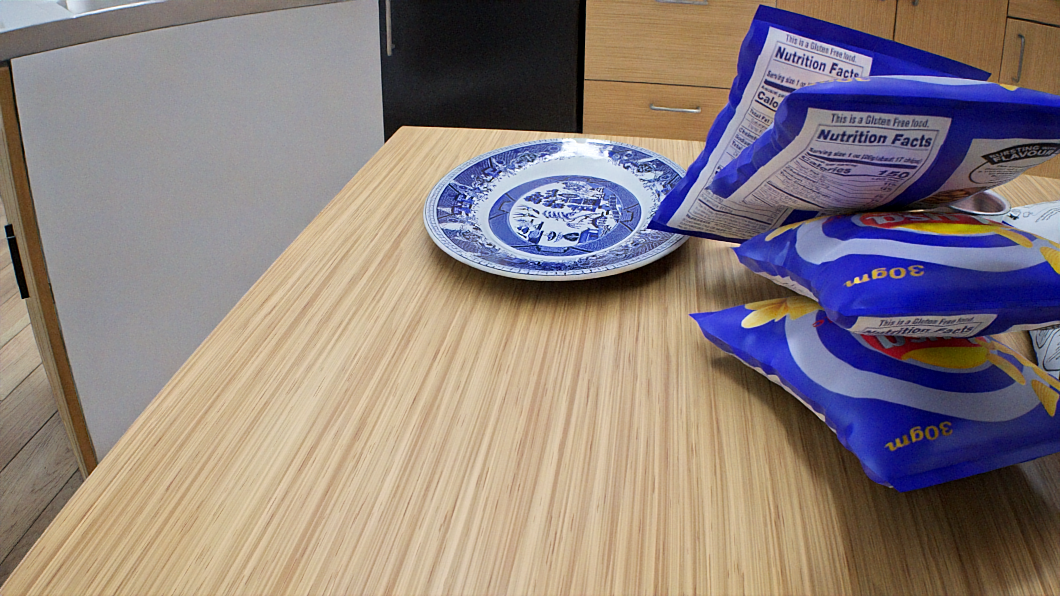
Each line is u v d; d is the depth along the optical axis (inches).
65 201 36.31
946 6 82.26
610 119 94.96
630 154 24.69
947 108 10.59
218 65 37.97
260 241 42.73
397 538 11.88
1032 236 11.45
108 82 35.37
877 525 11.85
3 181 49.29
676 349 16.39
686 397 14.95
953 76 14.84
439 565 11.41
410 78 95.88
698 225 18.28
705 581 11.06
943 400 11.53
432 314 17.65
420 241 20.88
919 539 11.51
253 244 42.57
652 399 14.91
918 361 12.30
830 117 10.74
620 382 15.40
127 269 39.28
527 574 11.26
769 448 13.61
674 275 19.22
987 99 10.59
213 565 11.28
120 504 12.31
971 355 12.54
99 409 41.06
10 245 48.63
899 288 10.49
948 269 10.61
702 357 16.12
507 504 12.53
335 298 18.28
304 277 19.18
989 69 84.29
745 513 12.24
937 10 82.69
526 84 94.13
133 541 11.61
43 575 10.85
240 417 14.42
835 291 10.84
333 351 16.36
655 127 94.52
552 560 11.49
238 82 38.84
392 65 95.49
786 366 13.54
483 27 91.94
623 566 11.36
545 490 12.81
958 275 10.54
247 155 40.56
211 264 41.69
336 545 11.73
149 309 40.70
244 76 38.89
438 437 13.98
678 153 27.00
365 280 19.03
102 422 41.41
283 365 15.91
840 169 11.87
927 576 10.83
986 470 10.85
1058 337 14.49
